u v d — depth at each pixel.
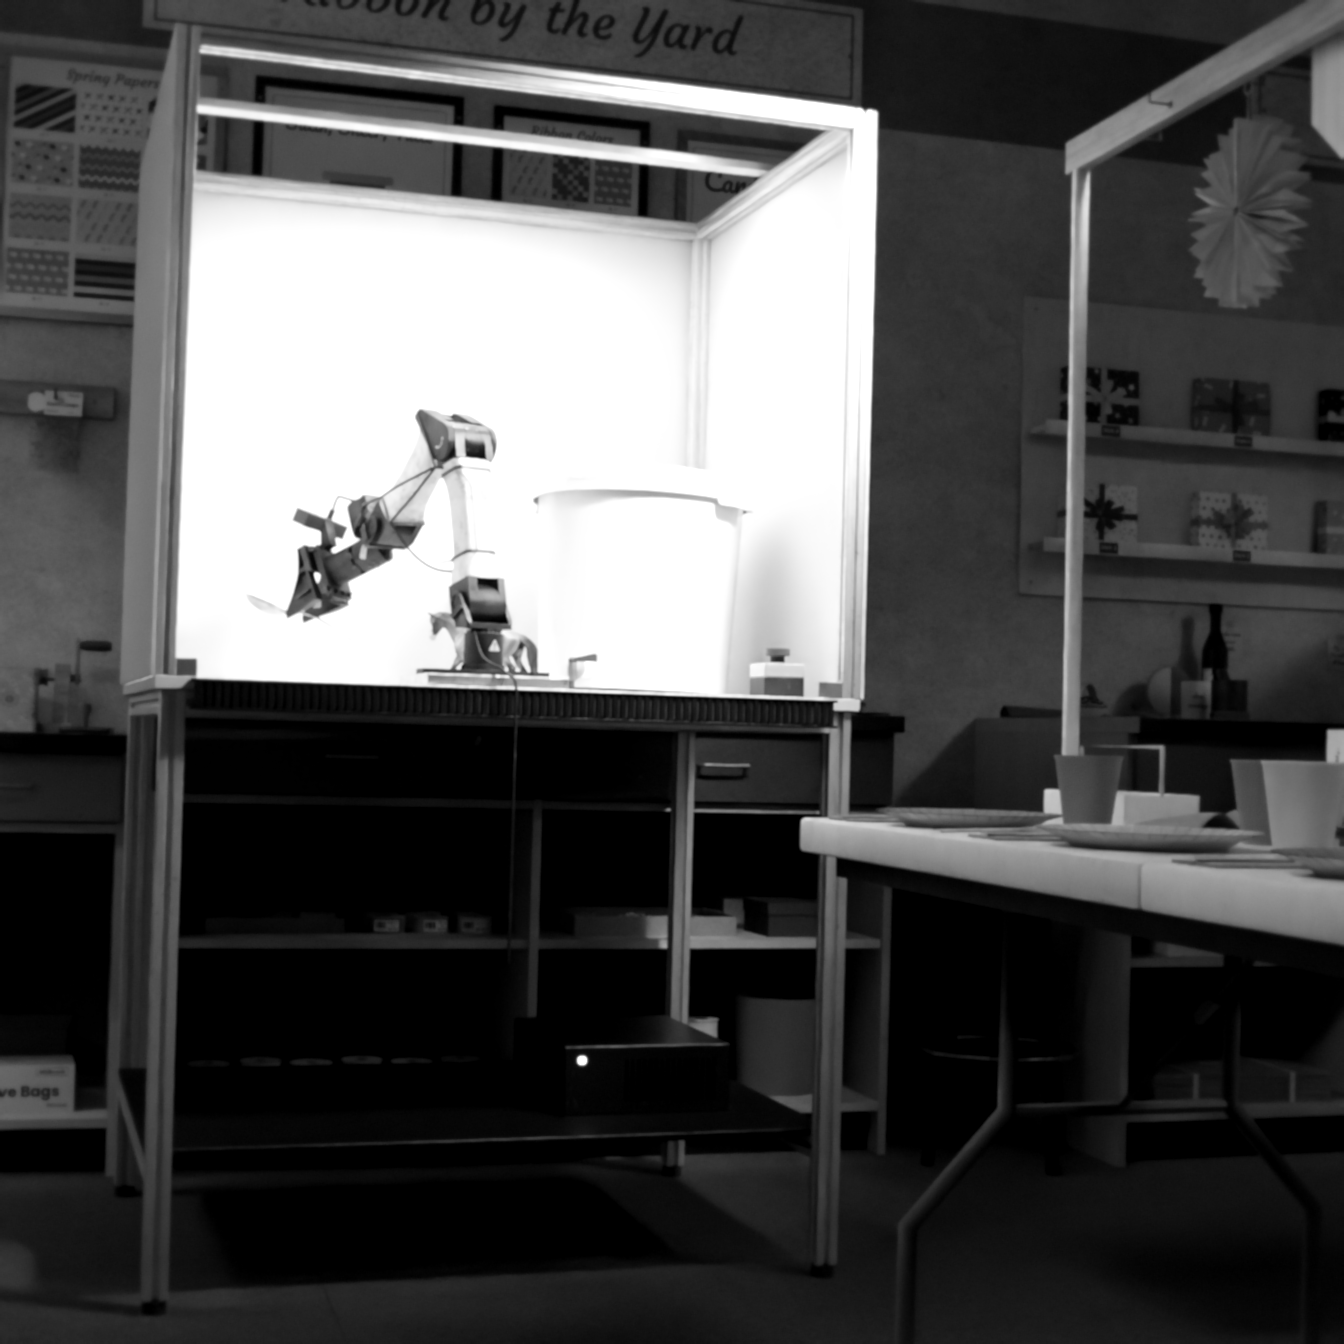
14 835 4.229
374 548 3.414
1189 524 4.987
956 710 4.821
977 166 4.870
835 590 3.317
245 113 3.333
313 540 3.758
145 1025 3.774
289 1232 3.372
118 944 3.765
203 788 3.794
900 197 4.814
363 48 2.986
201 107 3.305
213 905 4.082
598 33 4.611
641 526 3.362
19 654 4.251
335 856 4.408
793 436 3.520
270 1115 3.190
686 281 3.994
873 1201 3.727
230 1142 2.970
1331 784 1.905
